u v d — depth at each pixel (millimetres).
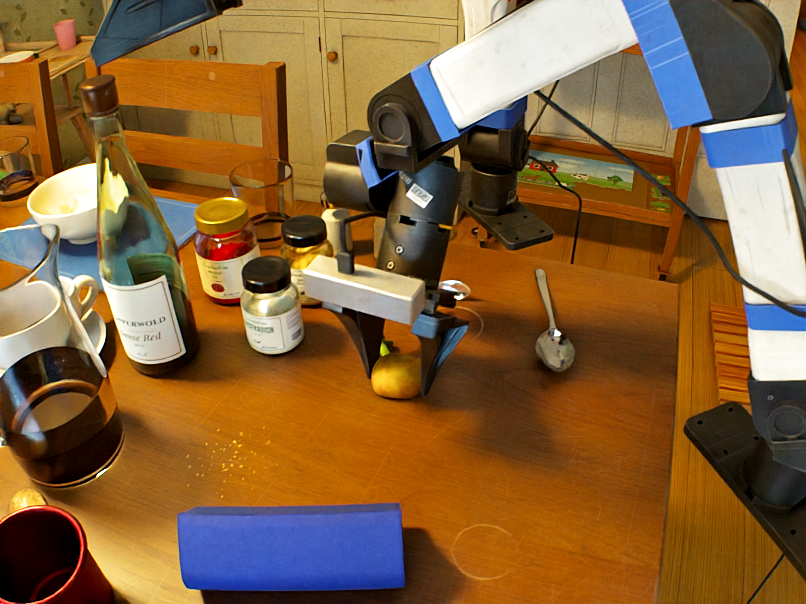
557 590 477
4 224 927
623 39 393
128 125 2535
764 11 380
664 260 1950
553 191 2016
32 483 550
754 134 370
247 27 2122
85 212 797
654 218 1891
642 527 518
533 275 800
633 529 517
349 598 476
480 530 523
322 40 2069
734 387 1628
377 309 499
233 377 667
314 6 2007
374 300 495
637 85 2162
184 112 2419
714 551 1291
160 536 515
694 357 1779
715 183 2278
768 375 450
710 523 1349
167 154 1023
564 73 440
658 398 635
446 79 482
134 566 490
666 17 356
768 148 369
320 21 2032
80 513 528
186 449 591
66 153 2374
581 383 654
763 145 370
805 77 3870
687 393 1670
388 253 572
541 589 478
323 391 651
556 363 673
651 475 560
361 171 580
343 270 503
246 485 560
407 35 1973
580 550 504
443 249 578
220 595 474
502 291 775
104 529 517
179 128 2470
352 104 2182
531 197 1989
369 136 597
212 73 926
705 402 1642
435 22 1920
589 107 2255
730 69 351
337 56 2087
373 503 546
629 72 2143
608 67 2142
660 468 566
